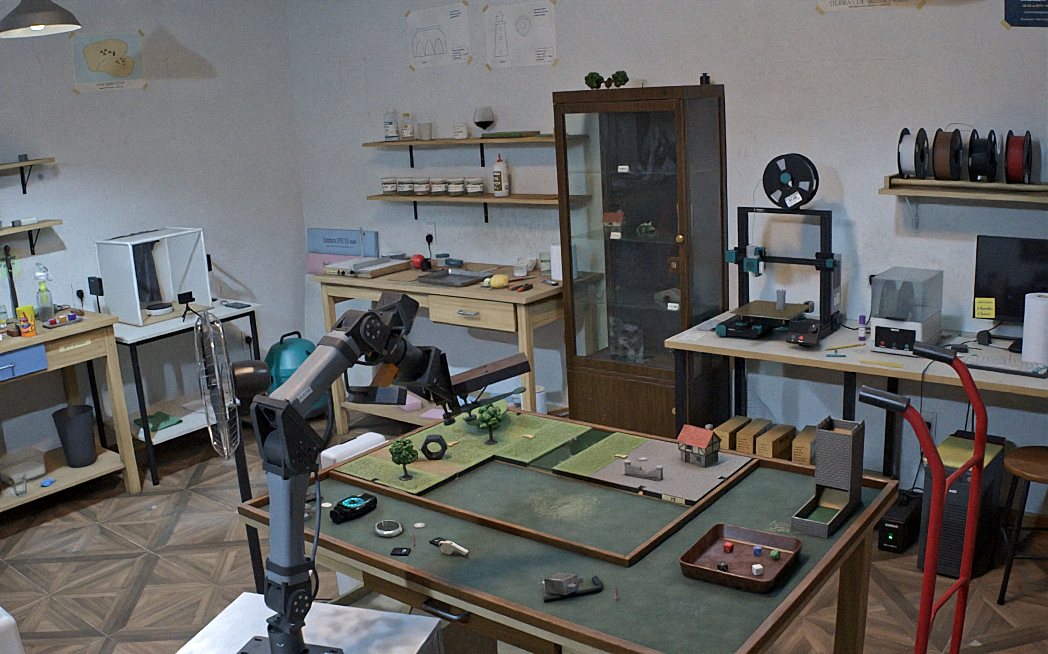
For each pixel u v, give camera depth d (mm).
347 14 5152
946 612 2981
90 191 4638
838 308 3610
